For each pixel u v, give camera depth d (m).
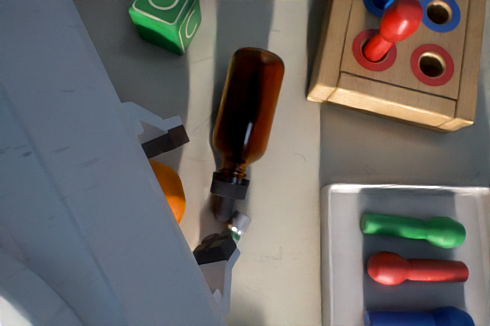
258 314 0.223
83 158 0.093
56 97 0.090
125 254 0.096
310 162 0.243
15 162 0.078
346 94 0.226
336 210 0.236
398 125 0.253
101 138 0.100
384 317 0.211
